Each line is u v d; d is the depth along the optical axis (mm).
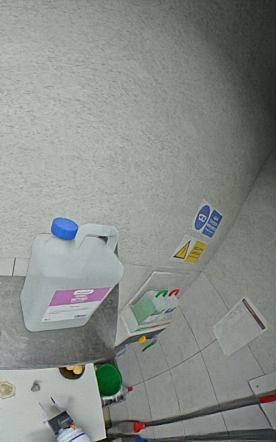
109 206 386
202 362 437
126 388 1062
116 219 412
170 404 546
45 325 391
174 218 382
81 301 333
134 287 634
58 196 379
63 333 417
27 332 417
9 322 437
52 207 400
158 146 245
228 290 360
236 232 299
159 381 738
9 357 367
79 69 164
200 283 576
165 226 409
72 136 277
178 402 490
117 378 986
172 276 572
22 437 535
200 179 260
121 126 239
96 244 324
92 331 420
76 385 719
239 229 277
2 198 386
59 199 384
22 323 436
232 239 331
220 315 394
